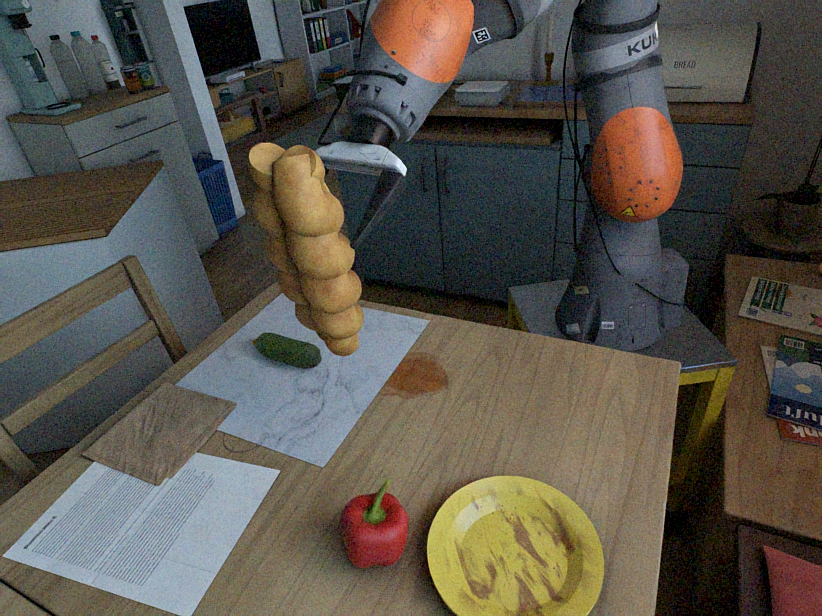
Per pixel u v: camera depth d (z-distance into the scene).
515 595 0.575
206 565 0.643
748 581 0.850
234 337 1.033
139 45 2.797
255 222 3.357
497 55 2.136
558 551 0.611
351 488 0.716
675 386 0.814
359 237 0.600
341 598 0.595
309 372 0.924
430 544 0.615
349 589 0.602
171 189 1.999
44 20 2.417
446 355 0.928
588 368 0.866
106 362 1.093
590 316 1.125
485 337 0.960
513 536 0.632
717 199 1.651
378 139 0.635
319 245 0.551
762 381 1.205
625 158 0.888
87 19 2.584
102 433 0.850
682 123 1.578
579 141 1.734
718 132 1.549
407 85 0.622
